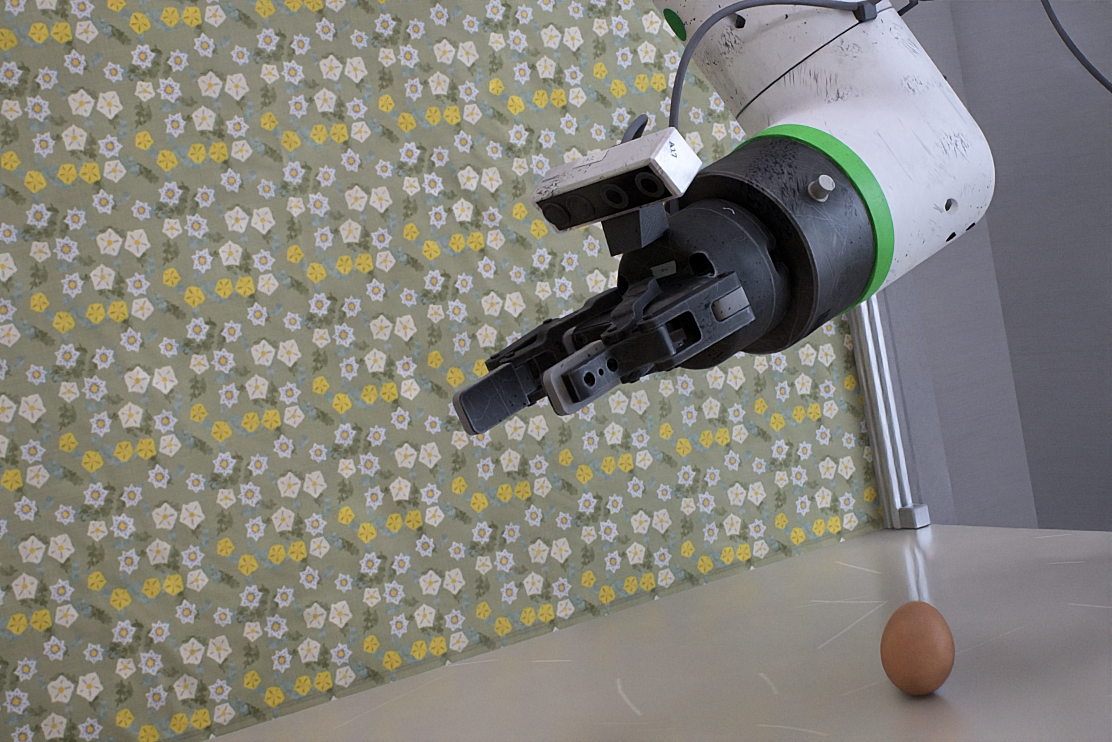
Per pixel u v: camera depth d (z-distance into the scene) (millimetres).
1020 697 1292
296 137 1625
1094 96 3420
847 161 1120
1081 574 1589
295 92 1626
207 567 1578
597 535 1756
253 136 1607
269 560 1604
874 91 1163
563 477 1740
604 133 1770
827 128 1136
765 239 1085
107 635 1537
